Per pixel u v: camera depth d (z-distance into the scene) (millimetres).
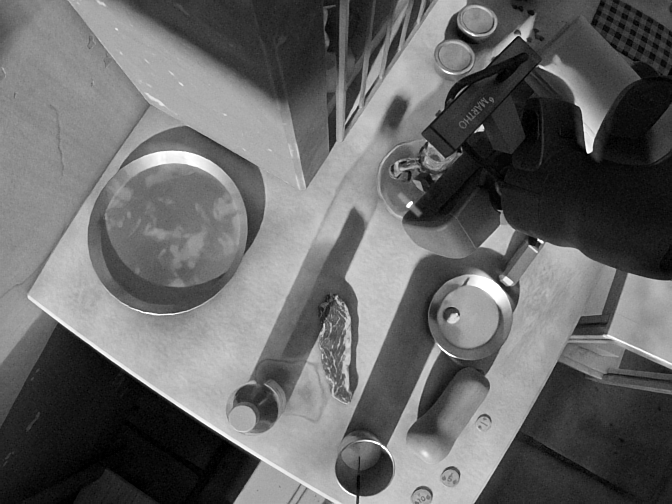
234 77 428
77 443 1228
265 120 495
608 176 388
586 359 1419
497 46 744
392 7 507
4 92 468
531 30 749
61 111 568
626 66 628
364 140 722
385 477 589
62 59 520
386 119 726
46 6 453
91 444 1339
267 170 701
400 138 722
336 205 708
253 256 698
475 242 517
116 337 682
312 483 656
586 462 1520
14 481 968
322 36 413
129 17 422
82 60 551
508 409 670
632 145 377
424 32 747
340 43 423
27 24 444
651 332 813
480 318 685
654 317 816
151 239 698
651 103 383
